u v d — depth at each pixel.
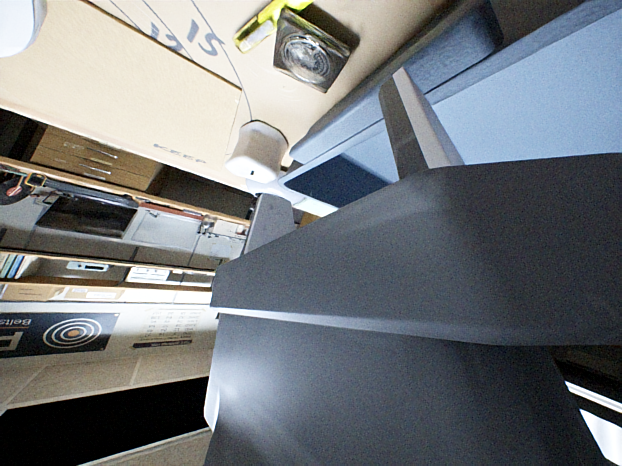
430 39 0.066
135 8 0.142
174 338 2.022
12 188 1.257
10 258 1.281
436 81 0.077
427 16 0.115
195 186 1.994
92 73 0.213
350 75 0.160
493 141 0.197
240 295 0.056
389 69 0.081
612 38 0.107
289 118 0.228
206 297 2.151
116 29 0.157
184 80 0.197
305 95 0.190
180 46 0.165
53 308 1.557
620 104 0.139
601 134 0.166
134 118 0.291
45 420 1.161
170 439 1.188
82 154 1.126
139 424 1.244
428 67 0.072
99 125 0.337
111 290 1.550
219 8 0.132
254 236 0.101
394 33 0.126
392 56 0.135
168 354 1.984
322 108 0.202
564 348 3.783
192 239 2.025
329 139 0.128
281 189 0.371
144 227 1.810
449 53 0.067
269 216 0.112
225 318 0.068
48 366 1.553
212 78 0.187
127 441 1.136
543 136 0.179
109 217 1.678
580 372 3.929
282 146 0.270
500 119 0.170
